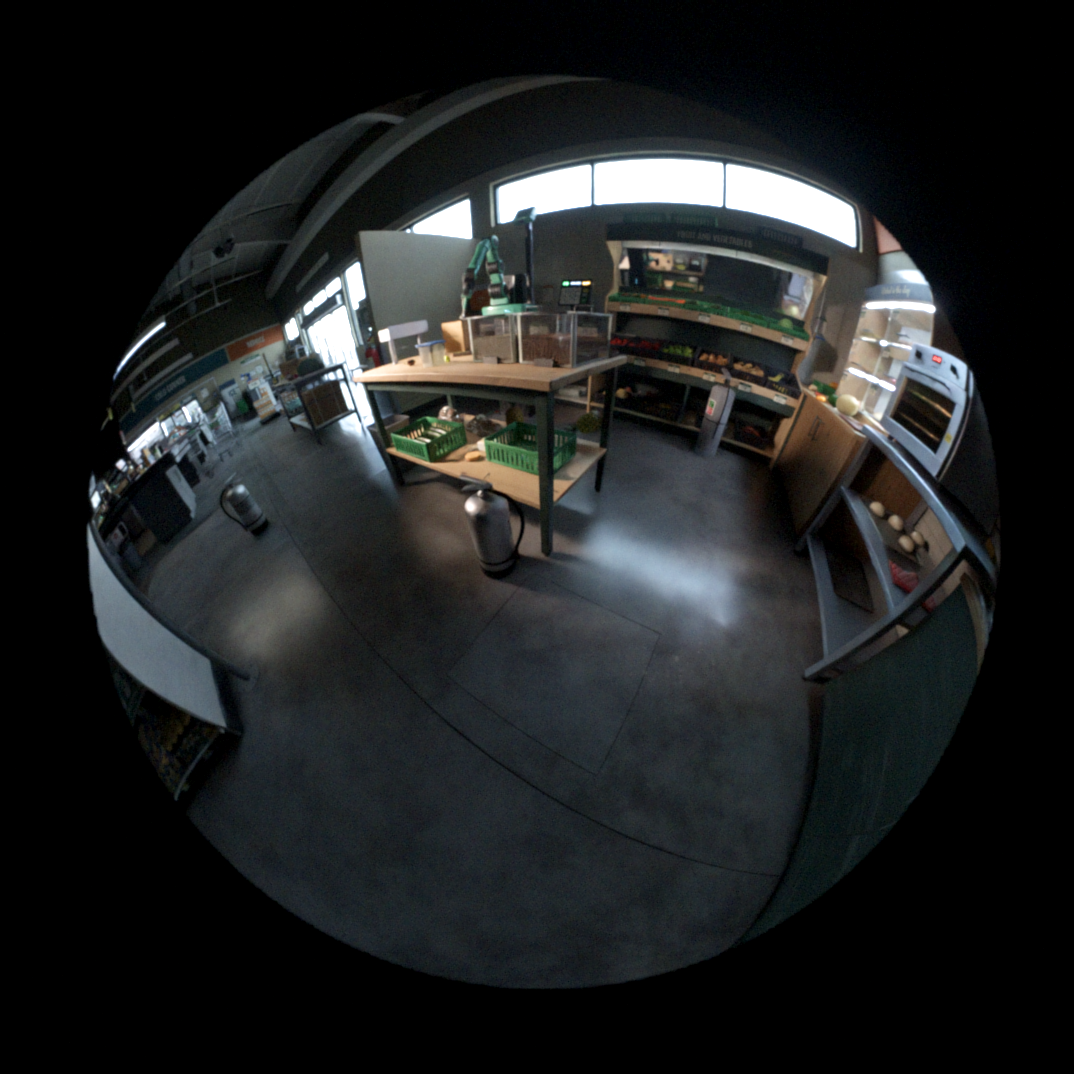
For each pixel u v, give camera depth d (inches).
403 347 96.62
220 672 26.75
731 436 85.99
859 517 29.17
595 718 31.26
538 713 32.01
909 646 13.38
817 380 66.44
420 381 40.94
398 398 106.64
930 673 8.68
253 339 244.11
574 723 30.91
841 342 52.03
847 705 19.56
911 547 21.44
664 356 78.99
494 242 42.32
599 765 26.76
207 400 218.86
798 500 53.62
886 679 15.05
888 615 17.53
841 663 25.20
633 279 80.94
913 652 12.41
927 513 23.41
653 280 77.49
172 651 17.31
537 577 48.83
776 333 59.56
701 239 50.95
